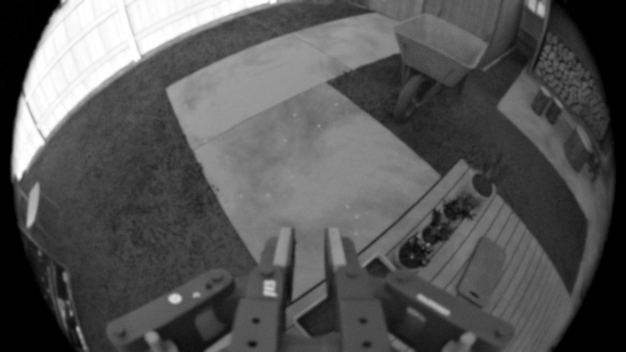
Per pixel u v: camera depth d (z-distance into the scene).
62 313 0.570
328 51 2.389
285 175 1.529
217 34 2.803
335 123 1.776
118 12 1.962
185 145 1.680
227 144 1.680
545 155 1.610
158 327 0.052
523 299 0.939
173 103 1.988
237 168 1.562
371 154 1.614
